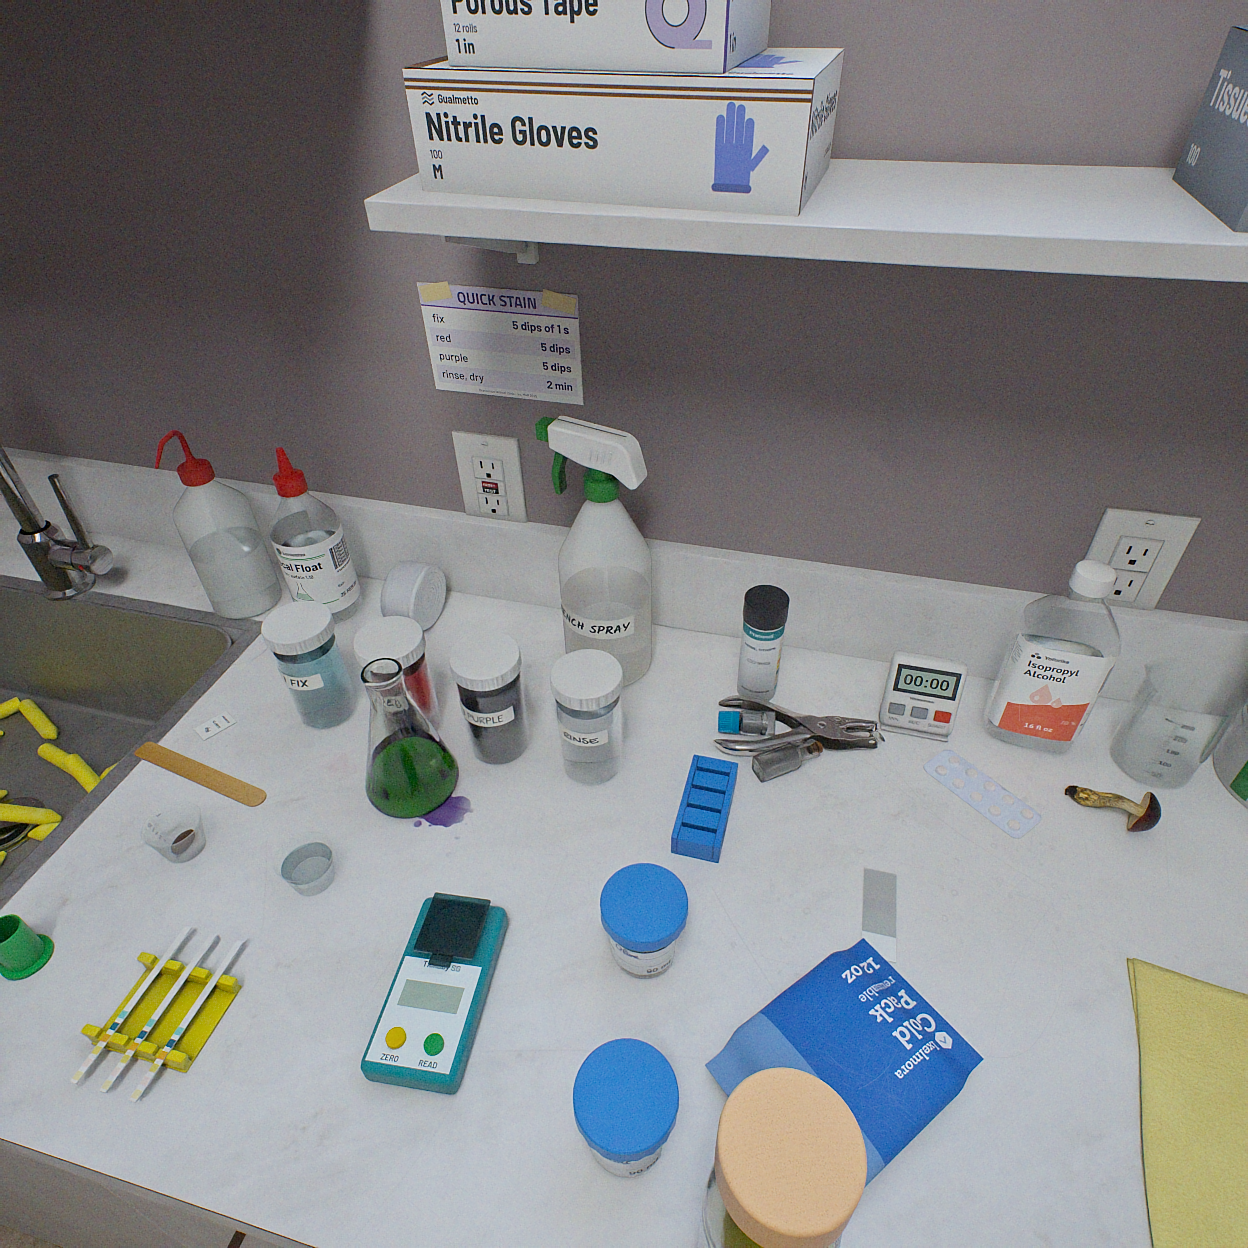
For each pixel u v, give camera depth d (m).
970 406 0.670
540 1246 0.473
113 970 0.604
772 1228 0.315
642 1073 0.480
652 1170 0.500
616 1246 0.473
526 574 0.893
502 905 0.636
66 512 0.868
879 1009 0.546
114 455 0.972
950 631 0.793
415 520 0.886
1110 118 0.533
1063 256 0.431
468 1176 0.500
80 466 0.973
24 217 0.798
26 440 0.996
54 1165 0.539
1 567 0.991
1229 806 0.697
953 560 0.763
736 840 0.678
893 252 0.450
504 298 0.716
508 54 0.468
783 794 0.713
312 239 0.732
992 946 0.605
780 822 0.691
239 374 0.848
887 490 0.736
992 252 0.438
